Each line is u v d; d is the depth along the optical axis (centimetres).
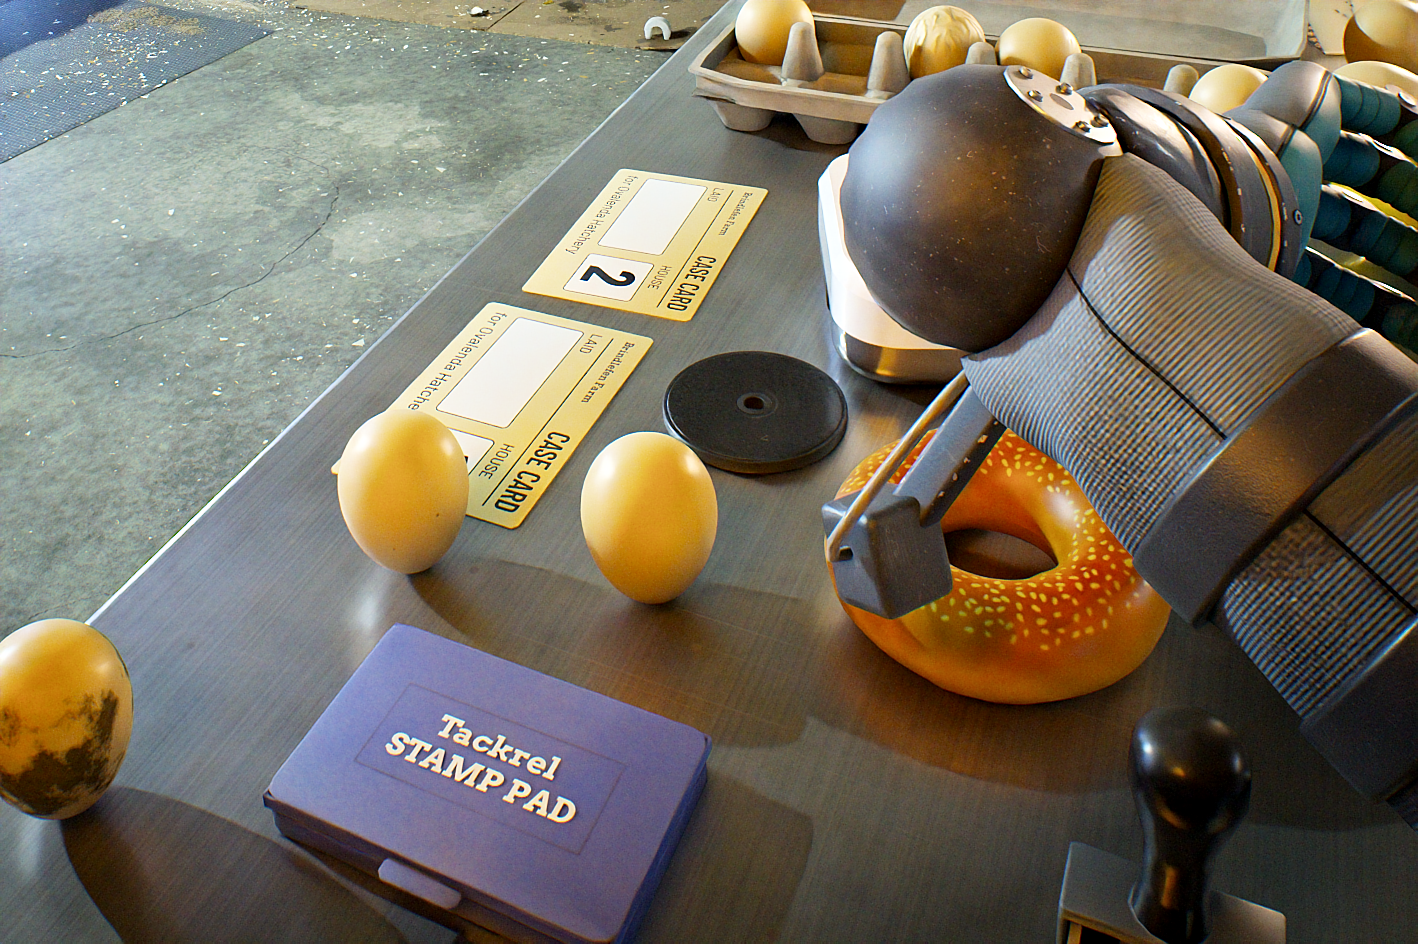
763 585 46.4
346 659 44.6
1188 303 26.5
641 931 35.6
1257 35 80.5
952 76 30.9
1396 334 45.1
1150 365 26.3
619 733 39.7
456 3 351.2
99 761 38.1
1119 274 27.2
